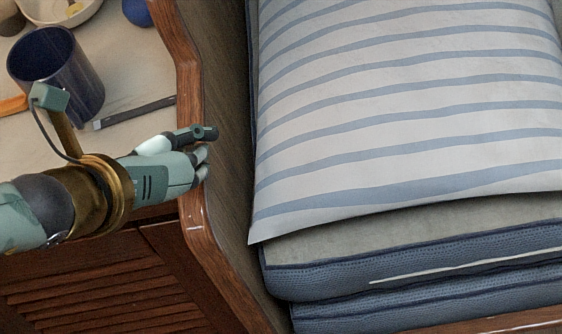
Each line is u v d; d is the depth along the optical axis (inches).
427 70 40.22
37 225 27.68
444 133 39.20
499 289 44.06
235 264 40.53
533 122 38.81
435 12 41.30
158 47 45.30
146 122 43.09
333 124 40.47
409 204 40.20
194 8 42.50
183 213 37.17
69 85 41.93
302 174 40.53
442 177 39.28
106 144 43.01
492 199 41.39
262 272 43.73
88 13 46.27
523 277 43.96
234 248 40.90
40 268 45.53
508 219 40.78
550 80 39.80
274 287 43.47
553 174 38.45
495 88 39.48
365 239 42.05
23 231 27.20
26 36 42.87
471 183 39.26
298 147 40.80
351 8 42.62
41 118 44.84
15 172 43.52
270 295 45.74
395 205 40.29
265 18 45.89
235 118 46.03
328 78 41.34
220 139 42.33
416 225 41.68
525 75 39.72
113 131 43.31
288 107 41.81
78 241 43.90
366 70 40.72
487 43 40.41
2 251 26.88
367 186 39.89
